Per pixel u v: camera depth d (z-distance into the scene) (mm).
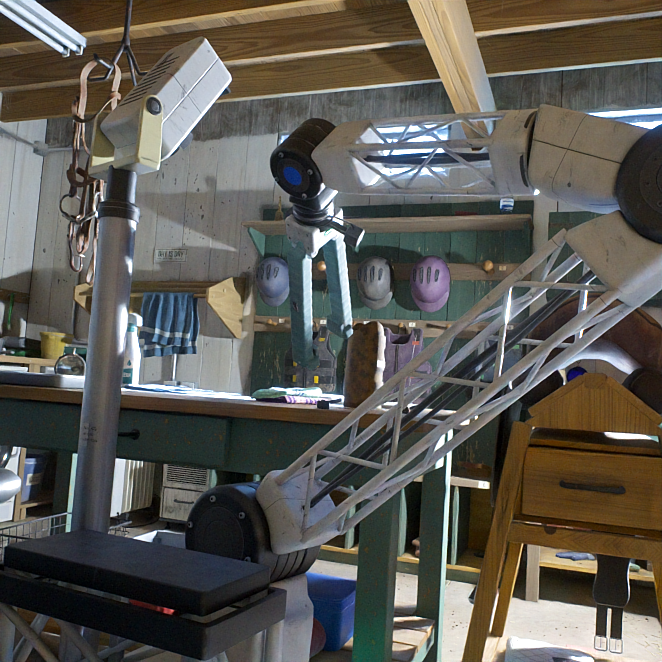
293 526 884
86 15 3176
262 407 1463
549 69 3235
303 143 955
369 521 1404
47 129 4755
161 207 4366
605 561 1898
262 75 3749
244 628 680
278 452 1499
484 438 3522
